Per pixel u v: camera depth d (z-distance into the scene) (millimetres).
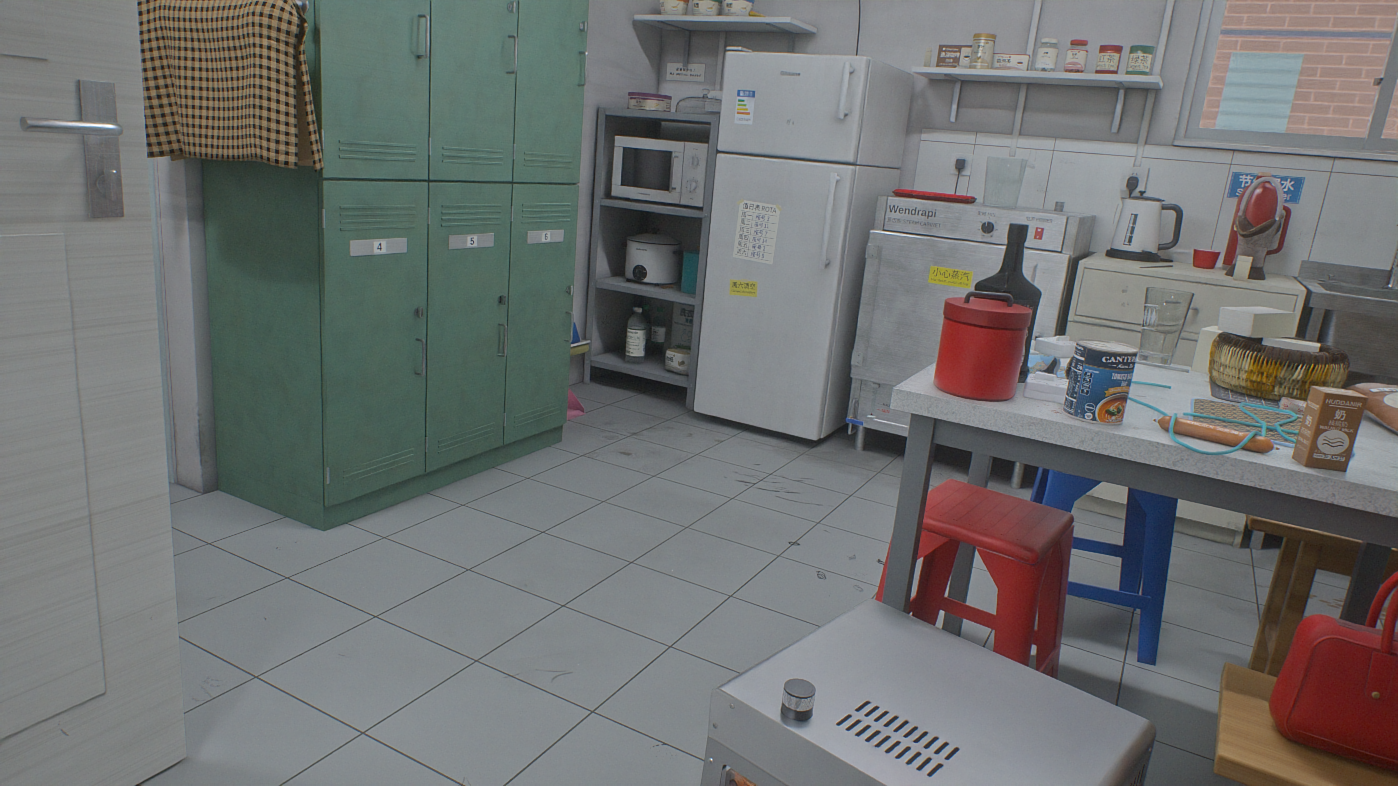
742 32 3998
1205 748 1843
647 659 1977
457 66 2500
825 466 3332
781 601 2290
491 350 2863
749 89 3351
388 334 2476
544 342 3096
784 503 2940
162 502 1411
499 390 2937
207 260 2467
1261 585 2649
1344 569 1838
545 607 2155
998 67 3406
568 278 3142
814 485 3127
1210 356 1721
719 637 2093
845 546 2653
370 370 2446
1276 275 3137
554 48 2838
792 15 3876
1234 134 3266
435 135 2481
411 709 1735
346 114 2217
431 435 2703
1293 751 1087
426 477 2746
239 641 1904
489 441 2945
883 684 1225
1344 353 1604
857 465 3376
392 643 1949
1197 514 2932
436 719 1713
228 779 1511
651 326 4510
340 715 1699
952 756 1087
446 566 2311
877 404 3441
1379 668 1038
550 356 3142
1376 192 3020
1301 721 1084
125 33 1230
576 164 3054
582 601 2199
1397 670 1033
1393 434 1460
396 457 2595
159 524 1414
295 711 1698
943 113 3650
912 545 1520
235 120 2110
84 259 1241
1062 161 3464
